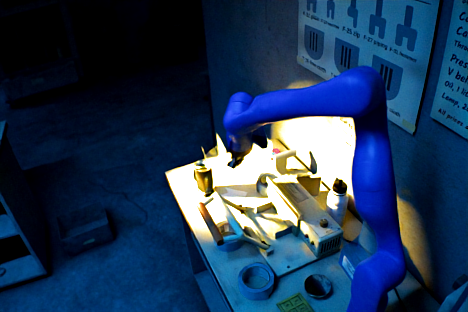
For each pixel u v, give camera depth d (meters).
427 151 0.919
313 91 0.693
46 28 4.170
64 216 2.457
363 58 1.038
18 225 1.885
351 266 1.071
